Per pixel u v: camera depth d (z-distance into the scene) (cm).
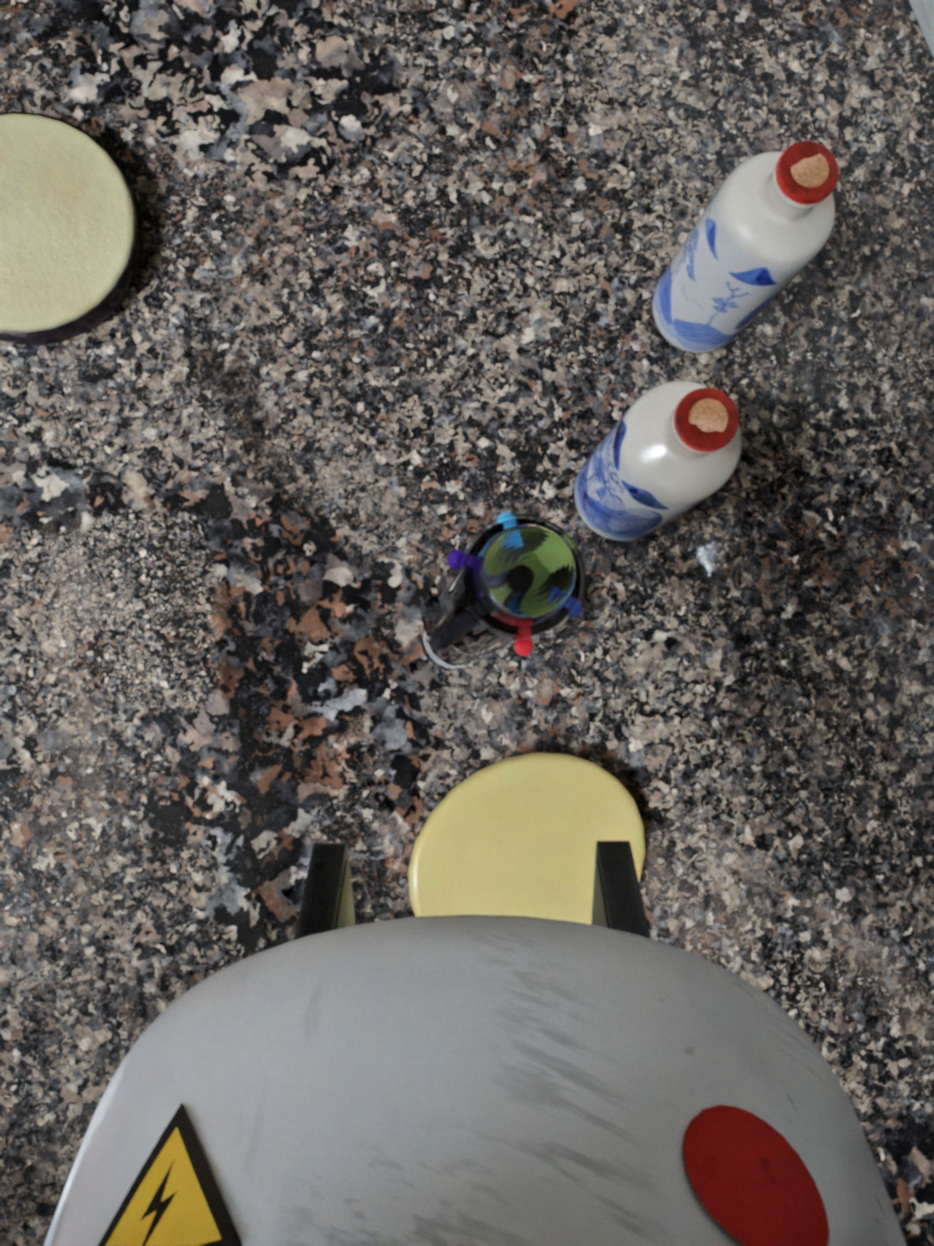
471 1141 7.2
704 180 28.3
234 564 26.4
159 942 25.5
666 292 25.9
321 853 12.2
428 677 26.6
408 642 26.6
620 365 27.7
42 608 25.9
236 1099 7.9
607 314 27.8
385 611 26.6
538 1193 6.8
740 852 26.9
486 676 26.7
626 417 21.4
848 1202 7.7
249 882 25.8
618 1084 7.7
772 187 20.9
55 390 26.3
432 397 27.2
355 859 26.1
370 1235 6.6
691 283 24.3
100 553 26.1
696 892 26.8
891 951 27.1
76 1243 7.6
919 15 30.1
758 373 28.0
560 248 27.8
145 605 26.1
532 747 26.7
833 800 27.3
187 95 27.2
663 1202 6.9
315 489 26.7
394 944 9.0
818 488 27.9
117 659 25.9
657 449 20.9
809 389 28.1
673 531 27.5
